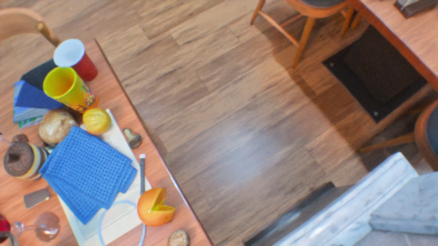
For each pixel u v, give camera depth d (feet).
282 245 2.010
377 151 4.255
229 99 4.756
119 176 1.892
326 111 4.561
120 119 2.116
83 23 5.624
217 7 5.521
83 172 1.914
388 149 4.252
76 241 1.801
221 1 5.574
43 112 2.140
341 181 4.130
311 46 5.044
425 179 1.712
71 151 1.963
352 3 2.506
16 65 5.367
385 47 3.766
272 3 5.474
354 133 4.390
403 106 4.499
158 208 1.709
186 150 4.471
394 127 4.377
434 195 1.393
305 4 3.673
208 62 5.057
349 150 4.295
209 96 4.802
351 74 4.761
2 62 5.434
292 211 3.692
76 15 5.729
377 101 4.544
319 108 4.588
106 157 1.945
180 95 4.845
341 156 4.270
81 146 1.984
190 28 5.369
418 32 2.244
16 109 2.163
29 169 1.775
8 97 2.269
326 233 1.937
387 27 2.290
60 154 1.917
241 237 3.940
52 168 1.886
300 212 3.539
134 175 1.915
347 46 4.978
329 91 4.690
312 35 5.132
